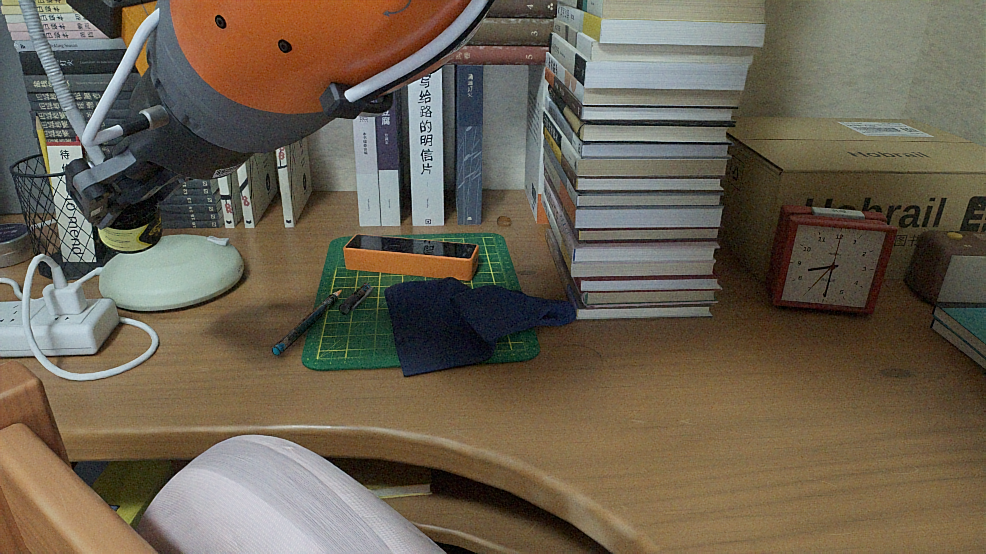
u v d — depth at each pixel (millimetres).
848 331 678
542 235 887
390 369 603
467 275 751
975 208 757
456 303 636
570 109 658
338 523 268
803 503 463
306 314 688
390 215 899
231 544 284
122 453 527
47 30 765
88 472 723
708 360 626
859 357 634
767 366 618
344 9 240
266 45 265
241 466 296
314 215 935
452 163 1037
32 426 345
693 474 489
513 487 506
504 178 1054
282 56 268
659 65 576
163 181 417
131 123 339
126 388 567
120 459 531
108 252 758
